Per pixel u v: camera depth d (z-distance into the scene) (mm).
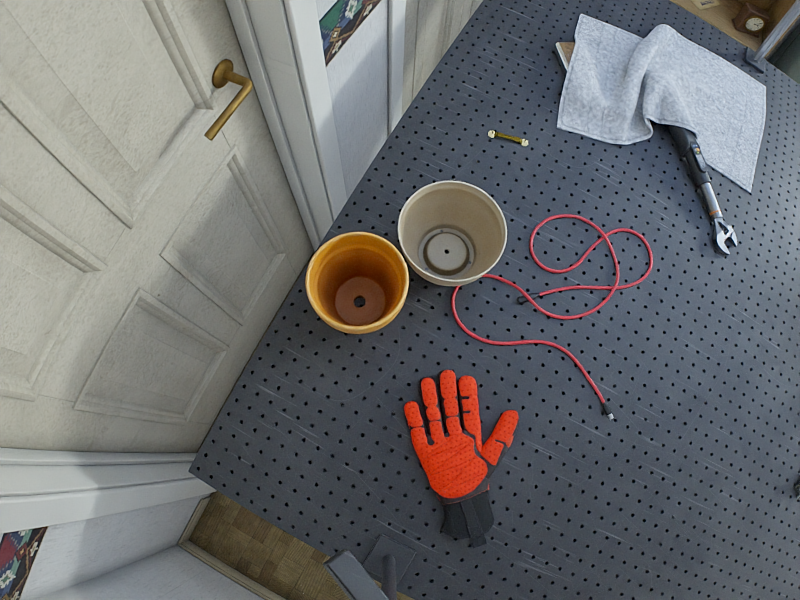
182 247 1004
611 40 1019
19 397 674
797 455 800
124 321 892
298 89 882
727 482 790
